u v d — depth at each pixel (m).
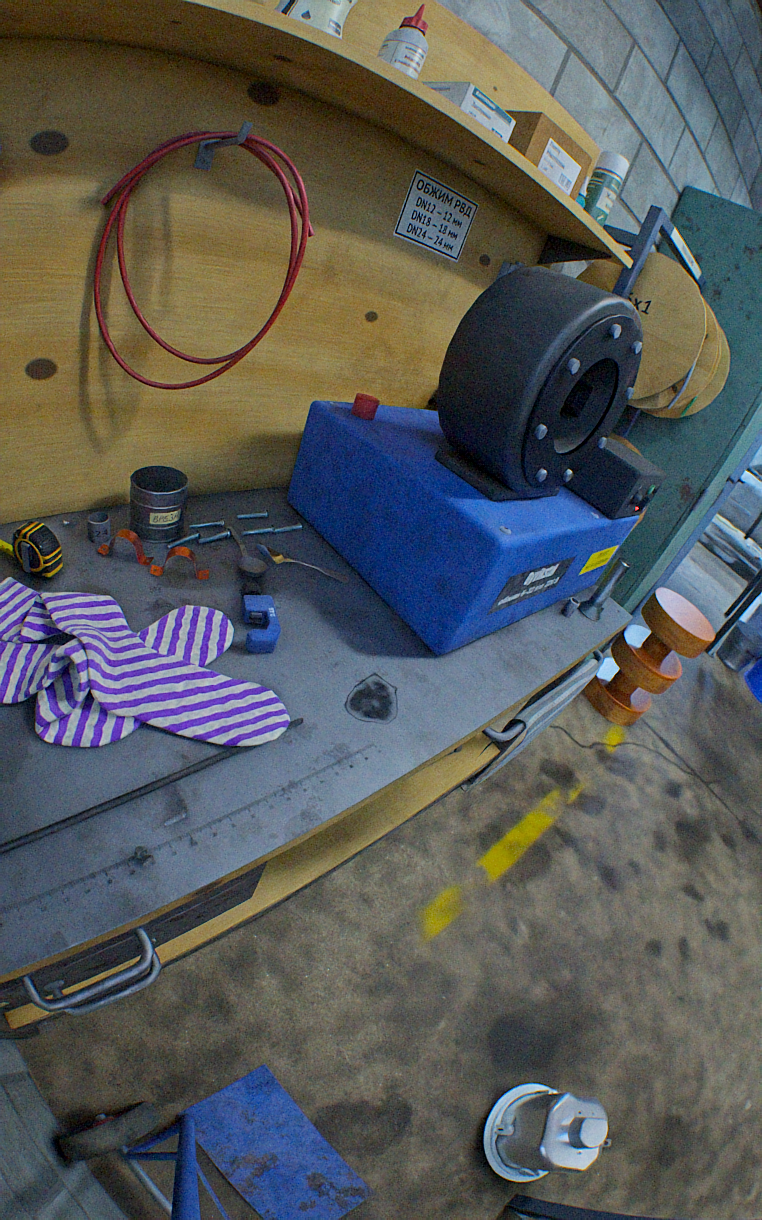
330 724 0.516
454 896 1.117
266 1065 0.709
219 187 0.445
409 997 0.893
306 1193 0.506
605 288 0.858
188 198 0.436
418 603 0.649
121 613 0.520
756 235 0.808
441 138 0.450
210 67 0.313
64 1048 0.599
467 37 0.388
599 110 0.601
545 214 0.643
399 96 0.344
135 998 0.731
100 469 0.630
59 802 0.354
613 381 0.573
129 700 0.440
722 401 1.070
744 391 1.012
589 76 0.522
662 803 1.567
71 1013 0.350
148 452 0.663
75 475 0.609
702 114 0.685
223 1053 0.704
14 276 0.381
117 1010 0.700
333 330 0.706
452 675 0.636
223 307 0.574
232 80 0.340
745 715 2.258
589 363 0.492
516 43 0.430
